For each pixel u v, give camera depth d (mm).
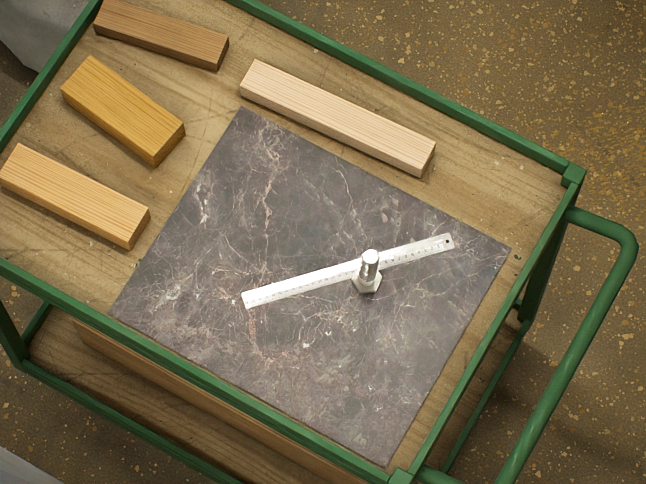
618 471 3256
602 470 3256
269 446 3100
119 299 2533
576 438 3278
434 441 2433
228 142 2617
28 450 3279
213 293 2535
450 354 2501
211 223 2573
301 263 2550
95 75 2610
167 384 3106
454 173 2599
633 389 3310
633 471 3255
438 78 3537
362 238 2563
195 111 2637
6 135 2600
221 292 2536
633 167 3466
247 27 2685
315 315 2522
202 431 3125
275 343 2508
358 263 2548
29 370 3152
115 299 2536
